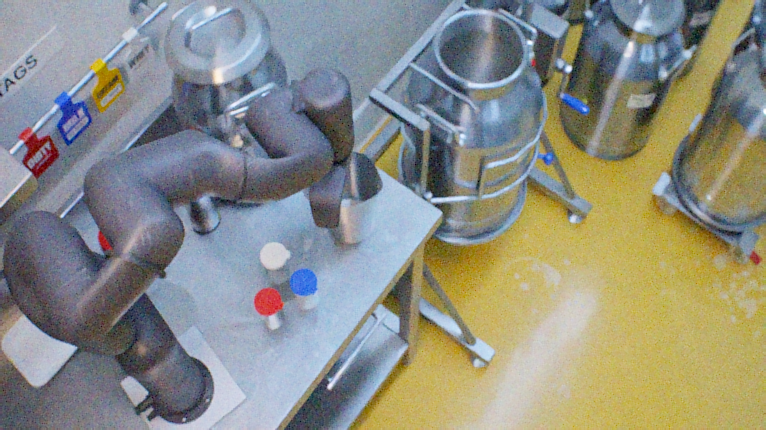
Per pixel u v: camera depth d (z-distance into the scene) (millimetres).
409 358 2267
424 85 1857
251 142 1411
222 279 1515
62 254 859
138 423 1382
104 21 1382
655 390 2337
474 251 2548
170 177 902
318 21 2065
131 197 848
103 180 858
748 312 2454
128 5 1415
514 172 2006
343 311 1488
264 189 978
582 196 2646
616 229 2589
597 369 2369
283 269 1526
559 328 2429
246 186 967
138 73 1478
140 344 1117
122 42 1381
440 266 2523
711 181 2341
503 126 1825
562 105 2728
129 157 885
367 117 2658
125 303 870
